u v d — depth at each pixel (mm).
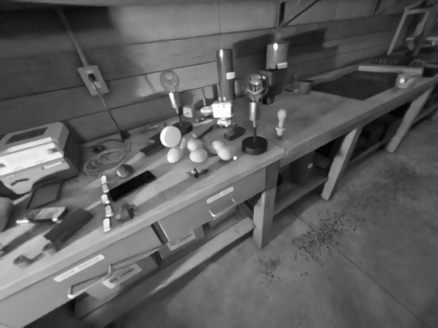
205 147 809
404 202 1496
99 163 815
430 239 1237
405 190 1595
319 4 1417
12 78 757
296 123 961
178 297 1096
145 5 882
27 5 642
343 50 1814
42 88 819
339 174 1397
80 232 520
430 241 1226
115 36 879
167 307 1060
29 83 790
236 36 1172
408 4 2061
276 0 1218
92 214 571
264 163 732
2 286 418
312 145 934
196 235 1085
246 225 1186
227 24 1127
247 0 1081
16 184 646
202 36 1084
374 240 1266
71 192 668
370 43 2003
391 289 1033
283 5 1262
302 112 1072
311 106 1136
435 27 2243
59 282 502
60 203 626
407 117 1797
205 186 629
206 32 1085
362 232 1321
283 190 1407
